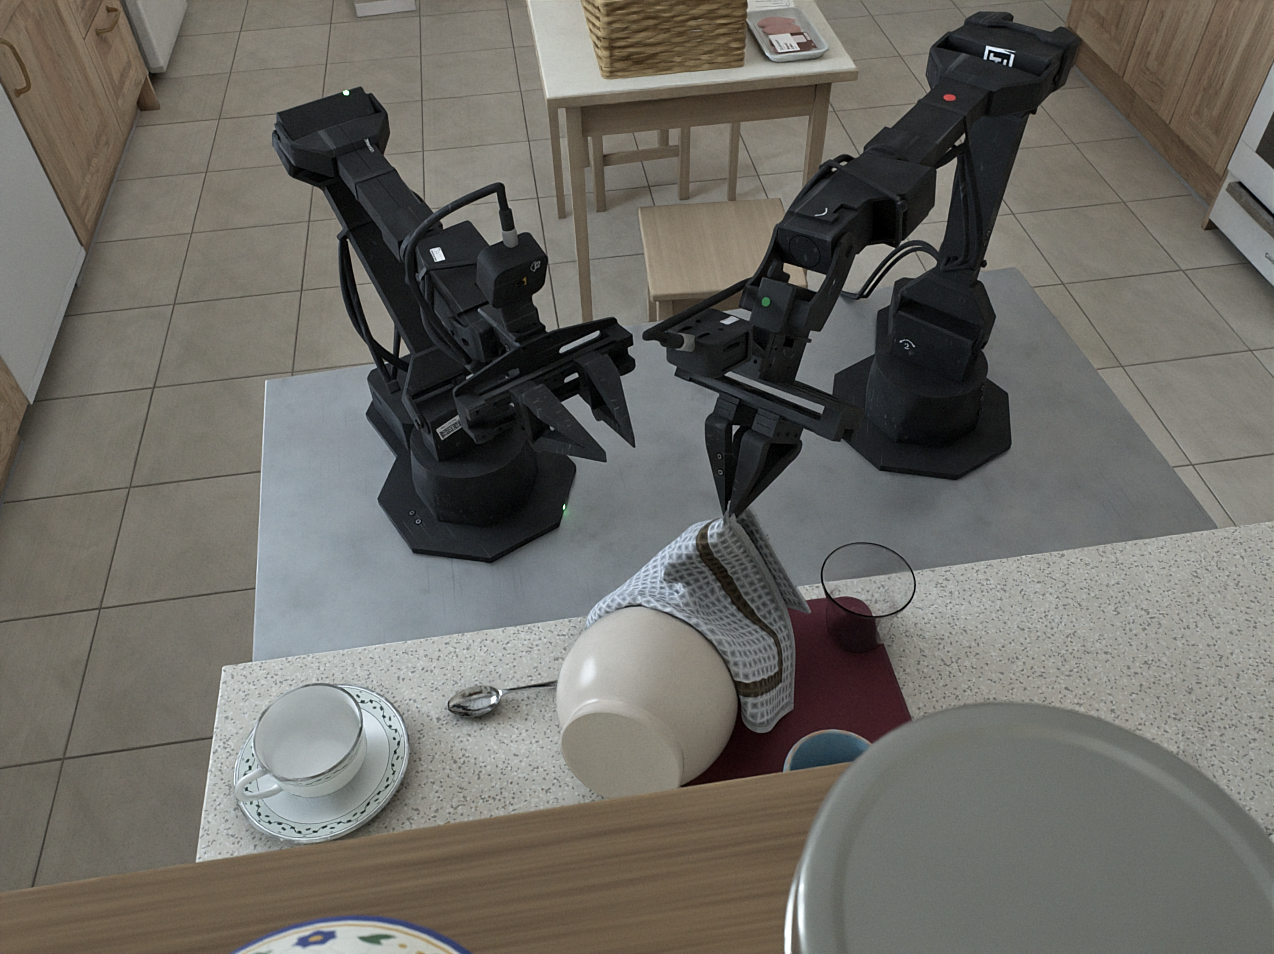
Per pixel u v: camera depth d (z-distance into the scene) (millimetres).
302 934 229
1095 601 954
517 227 2965
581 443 760
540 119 3383
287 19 3939
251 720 888
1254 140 2616
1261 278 2734
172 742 1879
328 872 311
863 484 1145
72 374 2571
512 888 307
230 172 3201
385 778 830
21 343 2332
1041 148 3197
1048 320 1330
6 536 2218
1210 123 2813
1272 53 2548
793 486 1145
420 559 1086
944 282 1080
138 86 3301
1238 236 2732
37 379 2383
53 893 309
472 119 3392
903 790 182
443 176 3159
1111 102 3353
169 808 1791
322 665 925
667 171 3152
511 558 1084
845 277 745
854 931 166
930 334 1117
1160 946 163
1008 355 1286
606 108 2018
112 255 2913
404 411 1161
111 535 2214
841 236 725
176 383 2541
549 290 2762
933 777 183
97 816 1784
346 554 1093
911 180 747
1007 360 1279
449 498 1077
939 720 190
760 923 299
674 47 1950
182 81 3614
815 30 2053
